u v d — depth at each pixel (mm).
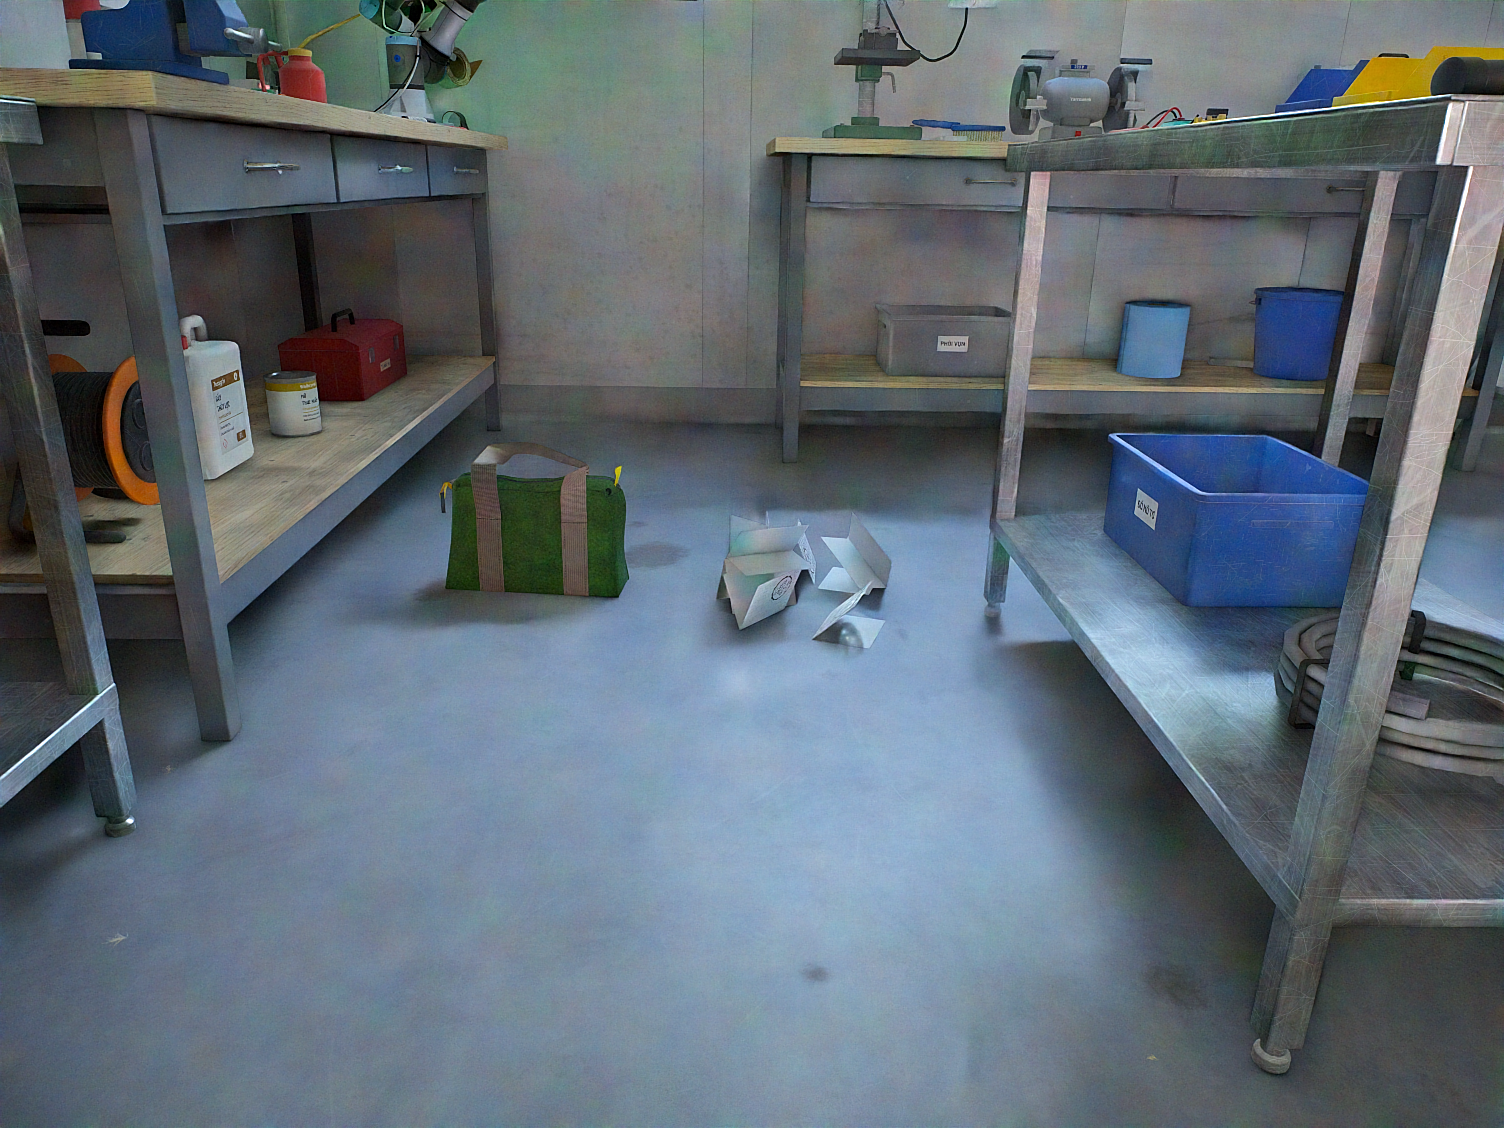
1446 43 3380
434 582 2221
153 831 1372
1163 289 3615
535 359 3639
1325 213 3014
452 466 3097
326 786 1480
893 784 1514
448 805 1441
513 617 2055
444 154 2773
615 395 3685
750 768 1547
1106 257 3575
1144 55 3369
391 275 3534
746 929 1216
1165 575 1693
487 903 1250
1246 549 1596
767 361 3662
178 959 1152
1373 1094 1011
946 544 2519
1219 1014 1105
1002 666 1890
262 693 1738
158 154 1366
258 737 1603
